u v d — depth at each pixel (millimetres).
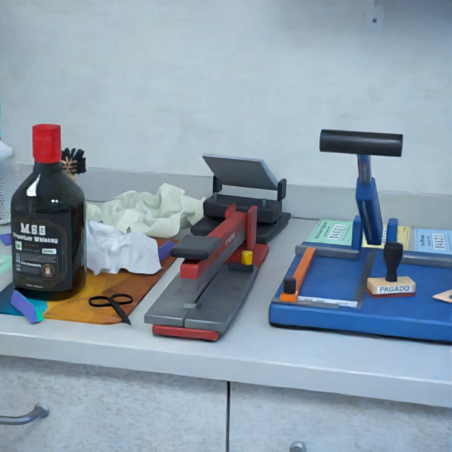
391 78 1737
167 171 1864
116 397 1342
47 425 1376
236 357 1272
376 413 1272
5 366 1365
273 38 1760
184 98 1821
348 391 1250
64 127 1883
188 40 1792
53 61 1854
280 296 1340
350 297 1374
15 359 1359
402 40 1717
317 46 1749
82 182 1890
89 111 1865
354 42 1734
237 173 1701
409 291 1379
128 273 1532
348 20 1726
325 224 1781
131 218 1725
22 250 1403
